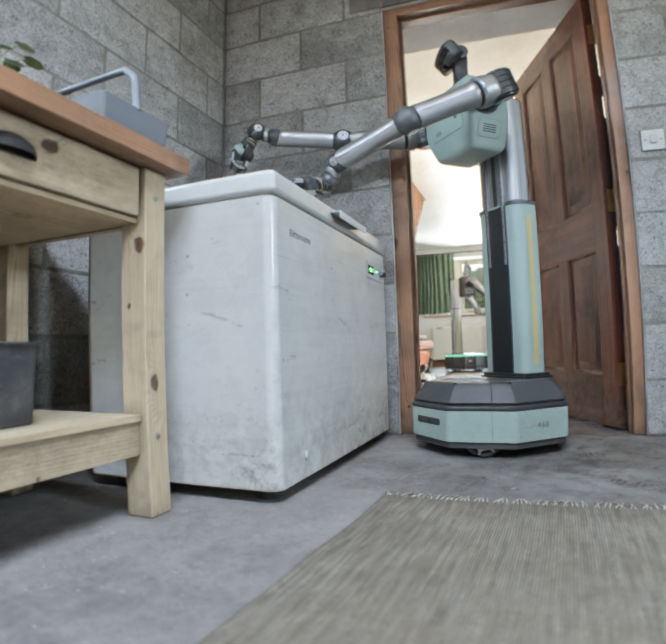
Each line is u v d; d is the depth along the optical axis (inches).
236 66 101.85
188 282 52.25
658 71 75.55
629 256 77.54
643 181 76.12
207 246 51.64
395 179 90.87
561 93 95.40
